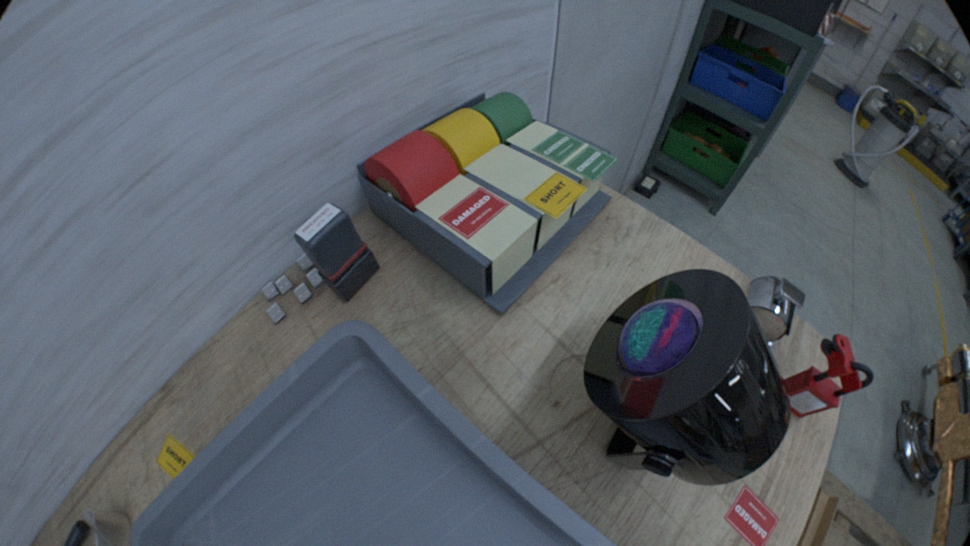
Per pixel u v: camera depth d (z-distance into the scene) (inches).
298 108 8.95
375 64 9.95
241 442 7.66
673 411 4.54
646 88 34.87
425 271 11.88
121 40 3.93
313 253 8.92
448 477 8.11
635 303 7.48
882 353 35.97
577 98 23.58
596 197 13.05
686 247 11.96
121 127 5.08
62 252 5.03
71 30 2.87
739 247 49.93
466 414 9.17
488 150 11.65
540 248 11.75
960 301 37.90
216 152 7.68
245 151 8.42
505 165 11.16
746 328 4.37
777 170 62.37
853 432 30.56
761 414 4.55
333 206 9.30
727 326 4.74
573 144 11.69
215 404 9.35
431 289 11.46
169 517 6.33
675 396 4.71
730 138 52.69
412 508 7.67
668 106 46.74
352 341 9.24
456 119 11.17
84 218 5.27
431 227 9.78
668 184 58.74
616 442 8.38
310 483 7.99
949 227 52.37
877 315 39.97
